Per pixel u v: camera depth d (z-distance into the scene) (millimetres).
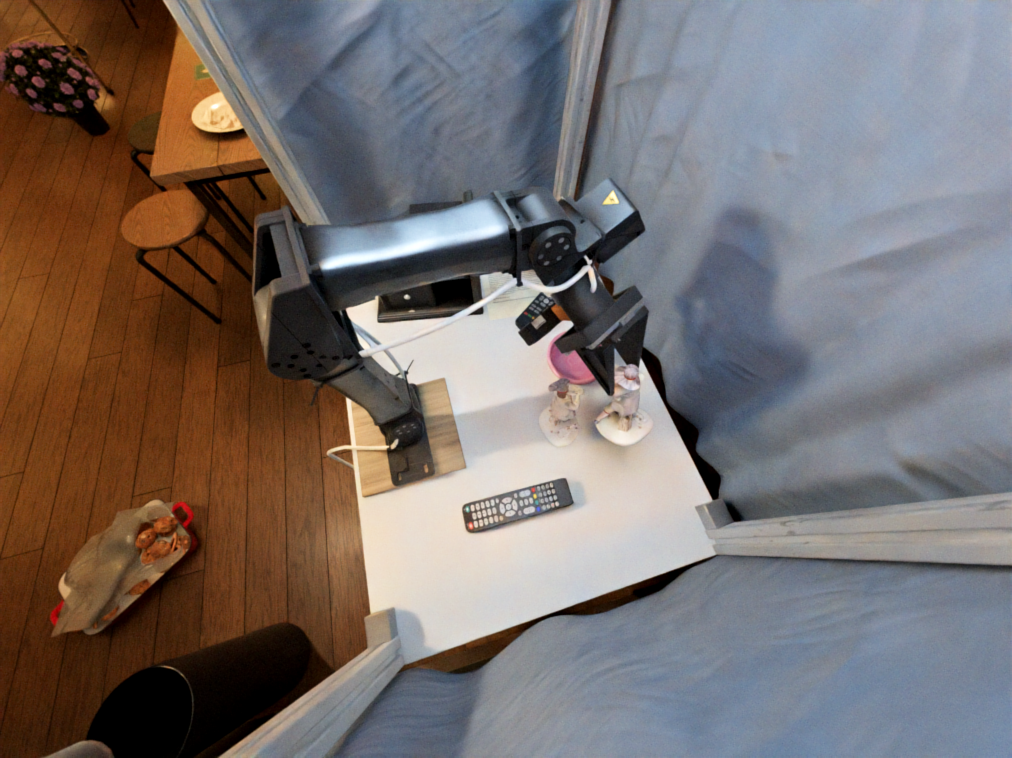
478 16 587
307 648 1157
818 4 332
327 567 1267
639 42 558
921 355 319
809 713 208
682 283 606
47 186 2060
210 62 506
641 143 601
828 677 237
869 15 297
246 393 1539
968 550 277
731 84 431
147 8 2938
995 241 272
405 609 581
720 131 470
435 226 317
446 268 330
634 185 654
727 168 467
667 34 511
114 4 2961
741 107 434
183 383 1556
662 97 531
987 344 280
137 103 2397
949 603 260
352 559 1278
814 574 396
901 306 339
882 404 369
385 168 753
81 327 1670
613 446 695
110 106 2381
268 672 963
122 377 1566
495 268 355
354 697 401
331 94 618
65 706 1105
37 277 1789
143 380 1561
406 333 797
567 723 261
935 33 268
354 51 580
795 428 473
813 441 463
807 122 365
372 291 315
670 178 557
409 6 561
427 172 796
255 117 575
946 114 273
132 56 2636
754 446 555
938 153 279
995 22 242
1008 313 263
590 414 722
